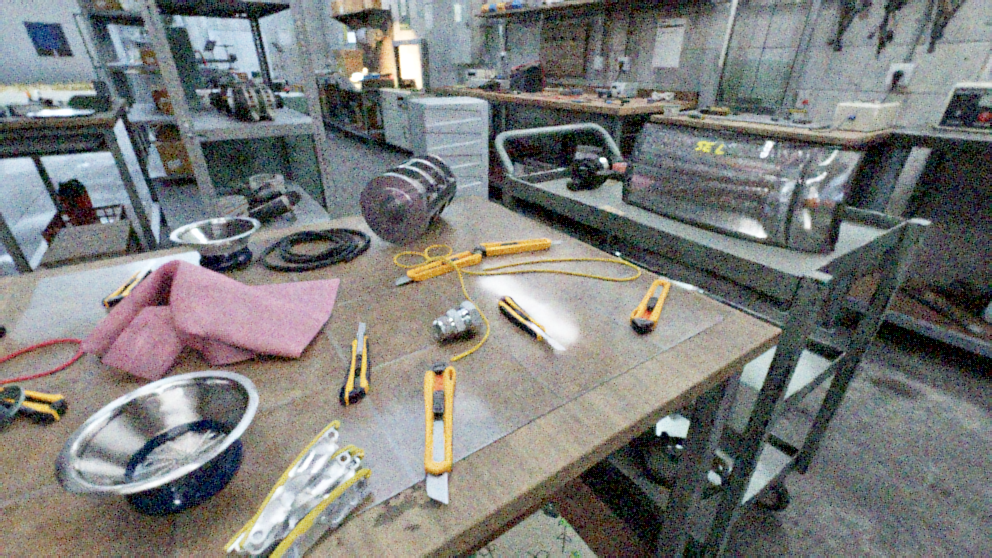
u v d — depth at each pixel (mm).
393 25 6174
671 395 505
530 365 551
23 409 465
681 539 831
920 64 1994
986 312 1782
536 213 3628
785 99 2301
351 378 508
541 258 847
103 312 661
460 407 484
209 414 474
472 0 4370
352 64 6297
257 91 1605
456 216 1071
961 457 1424
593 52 3446
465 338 603
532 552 948
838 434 1503
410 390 508
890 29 1985
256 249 879
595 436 450
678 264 2734
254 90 1601
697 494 778
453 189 1027
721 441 841
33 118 2000
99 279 758
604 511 1036
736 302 2309
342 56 6198
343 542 351
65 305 679
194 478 369
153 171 4336
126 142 6409
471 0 4365
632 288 738
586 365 551
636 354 573
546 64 3701
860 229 917
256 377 528
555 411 481
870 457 1418
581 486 1096
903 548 1159
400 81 5784
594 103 2738
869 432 1512
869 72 2139
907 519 1231
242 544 313
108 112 2250
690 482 760
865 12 2055
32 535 357
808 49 2199
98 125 2088
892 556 1140
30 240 3025
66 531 359
